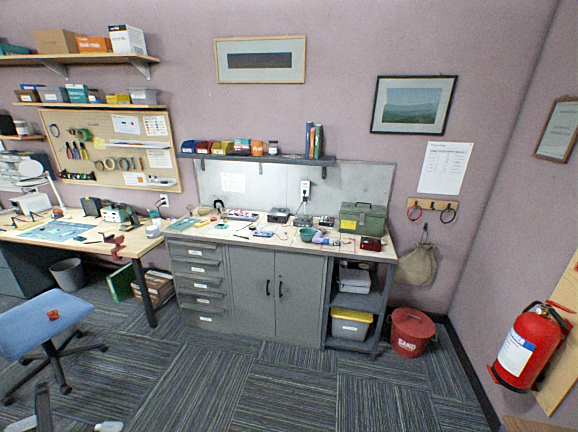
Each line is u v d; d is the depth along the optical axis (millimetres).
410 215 1875
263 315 1880
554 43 1288
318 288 1680
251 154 1811
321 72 1623
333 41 1545
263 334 1962
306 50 1592
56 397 1578
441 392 1647
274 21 1565
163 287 2292
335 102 1676
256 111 1800
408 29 1451
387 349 1938
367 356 1880
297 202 2005
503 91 1477
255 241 1624
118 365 1781
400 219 1902
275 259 1657
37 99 1924
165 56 1776
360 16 1471
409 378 1730
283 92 1715
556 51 1271
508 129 1545
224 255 1729
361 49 1533
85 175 2215
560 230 1150
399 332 1820
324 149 1810
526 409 1240
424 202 1800
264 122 1819
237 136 1900
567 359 1045
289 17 1542
